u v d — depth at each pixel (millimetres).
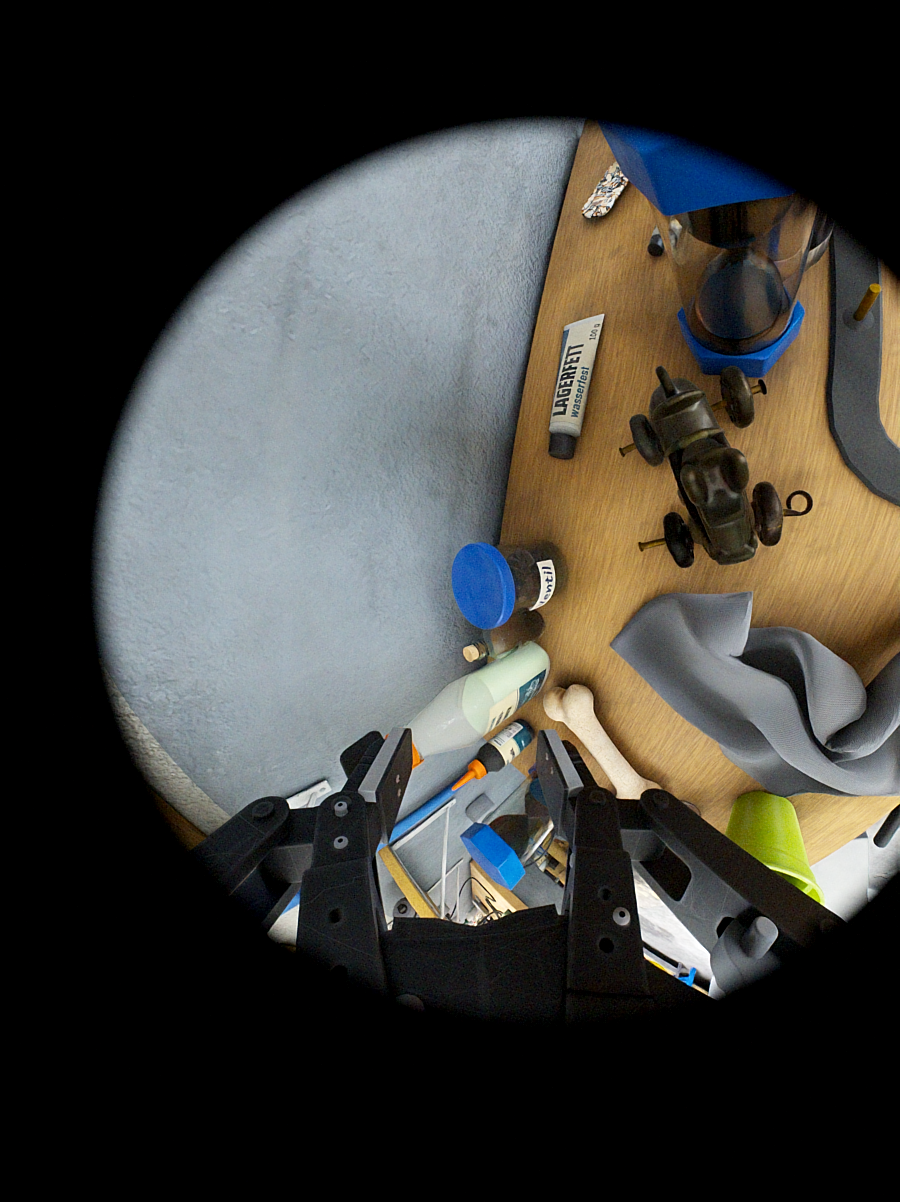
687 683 192
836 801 126
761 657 158
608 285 178
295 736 183
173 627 93
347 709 229
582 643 270
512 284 203
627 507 217
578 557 257
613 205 147
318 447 146
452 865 626
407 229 112
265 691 155
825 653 111
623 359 191
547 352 234
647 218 136
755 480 153
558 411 209
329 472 159
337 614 198
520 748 318
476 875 740
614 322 186
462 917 1240
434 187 103
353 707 235
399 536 228
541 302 224
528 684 270
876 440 95
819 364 107
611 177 126
